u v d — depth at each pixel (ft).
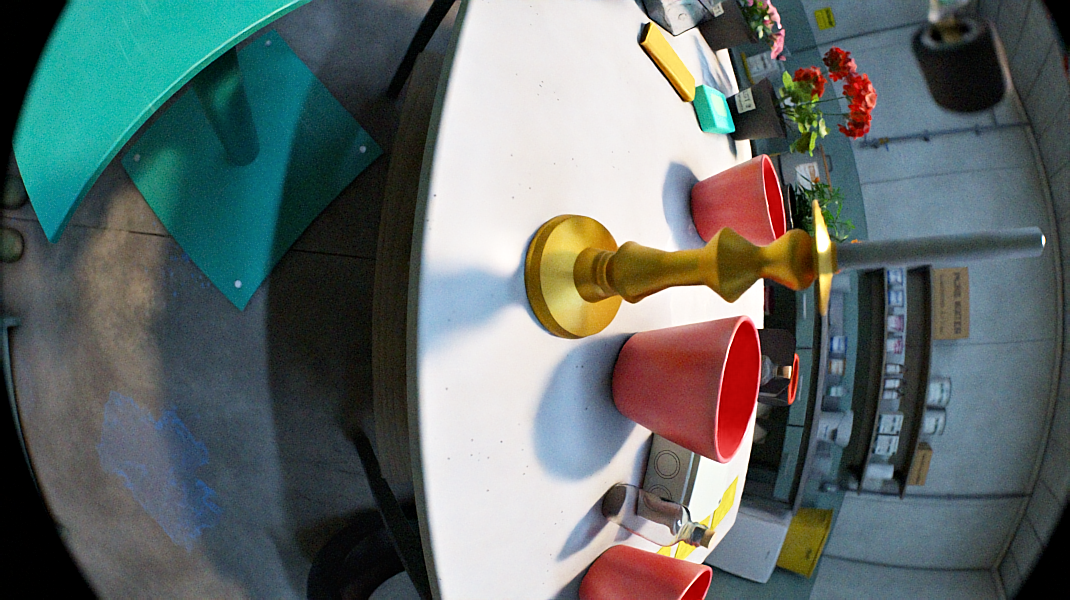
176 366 1.437
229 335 1.838
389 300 2.120
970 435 2.633
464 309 0.576
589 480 0.761
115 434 0.794
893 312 4.895
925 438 3.635
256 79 1.869
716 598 4.523
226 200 1.813
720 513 1.455
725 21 1.478
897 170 4.786
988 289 2.836
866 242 0.305
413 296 0.553
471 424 0.567
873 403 4.963
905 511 3.415
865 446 4.860
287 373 2.172
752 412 0.741
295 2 0.503
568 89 0.781
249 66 1.790
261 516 1.698
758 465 6.857
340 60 2.464
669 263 0.537
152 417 1.161
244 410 1.842
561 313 0.667
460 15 0.620
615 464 0.830
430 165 0.557
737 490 1.653
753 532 5.042
